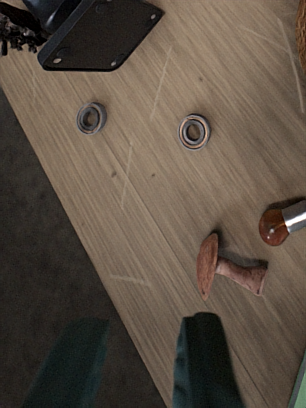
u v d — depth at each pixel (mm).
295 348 189
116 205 233
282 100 220
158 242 221
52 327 940
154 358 206
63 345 54
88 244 232
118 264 224
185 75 241
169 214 223
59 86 266
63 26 176
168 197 225
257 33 235
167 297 212
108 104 252
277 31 231
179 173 227
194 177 224
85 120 249
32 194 1045
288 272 198
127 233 227
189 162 227
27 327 958
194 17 250
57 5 206
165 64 247
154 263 218
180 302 209
